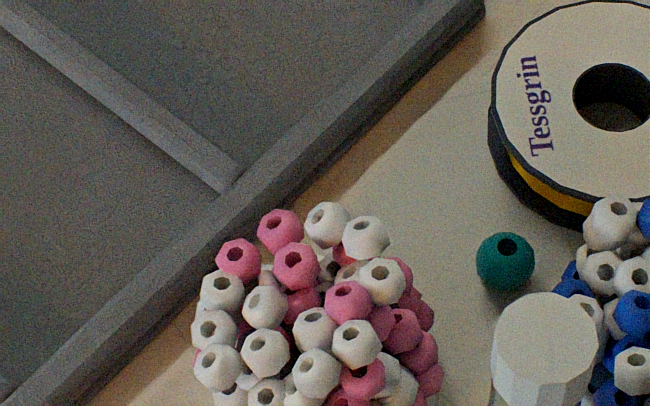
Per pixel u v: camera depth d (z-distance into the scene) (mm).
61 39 389
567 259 374
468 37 403
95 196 378
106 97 384
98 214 376
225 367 327
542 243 376
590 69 382
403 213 380
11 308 365
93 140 385
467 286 371
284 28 400
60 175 381
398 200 382
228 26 400
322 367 318
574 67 382
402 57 386
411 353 336
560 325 281
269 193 370
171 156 381
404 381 332
